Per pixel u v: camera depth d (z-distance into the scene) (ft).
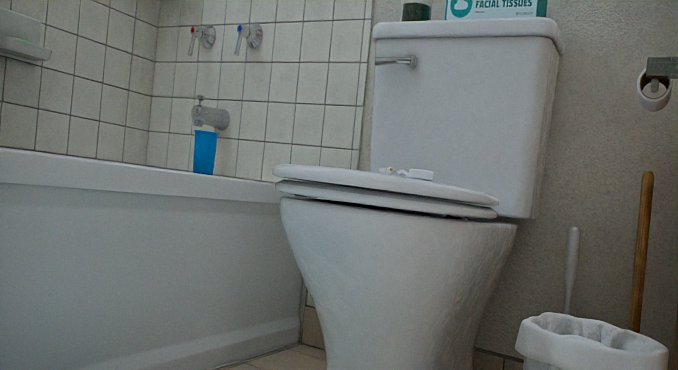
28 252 3.112
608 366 2.685
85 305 3.460
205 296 4.405
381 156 4.582
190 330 4.290
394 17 5.280
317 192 2.774
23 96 5.437
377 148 4.602
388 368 3.179
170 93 6.644
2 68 5.241
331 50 5.572
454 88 4.281
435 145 4.354
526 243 4.608
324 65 5.605
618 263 4.270
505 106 4.091
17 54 5.186
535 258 4.568
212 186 4.293
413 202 2.729
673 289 4.088
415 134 4.436
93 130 6.143
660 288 4.128
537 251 4.563
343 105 5.487
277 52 5.897
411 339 3.157
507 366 4.610
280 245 5.249
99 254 3.517
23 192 3.035
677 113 4.121
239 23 6.171
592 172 4.386
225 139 6.198
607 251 4.311
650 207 3.877
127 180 3.593
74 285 3.381
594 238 4.359
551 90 4.245
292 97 5.779
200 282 4.342
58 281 3.286
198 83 6.430
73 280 3.372
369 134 5.358
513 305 4.638
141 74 6.645
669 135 4.140
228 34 6.239
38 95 5.567
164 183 3.868
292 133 5.765
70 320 3.377
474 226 3.113
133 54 6.530
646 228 3.874
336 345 3.248
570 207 4.454
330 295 3.050
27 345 3.152
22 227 3.070
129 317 3.766
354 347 3.167
